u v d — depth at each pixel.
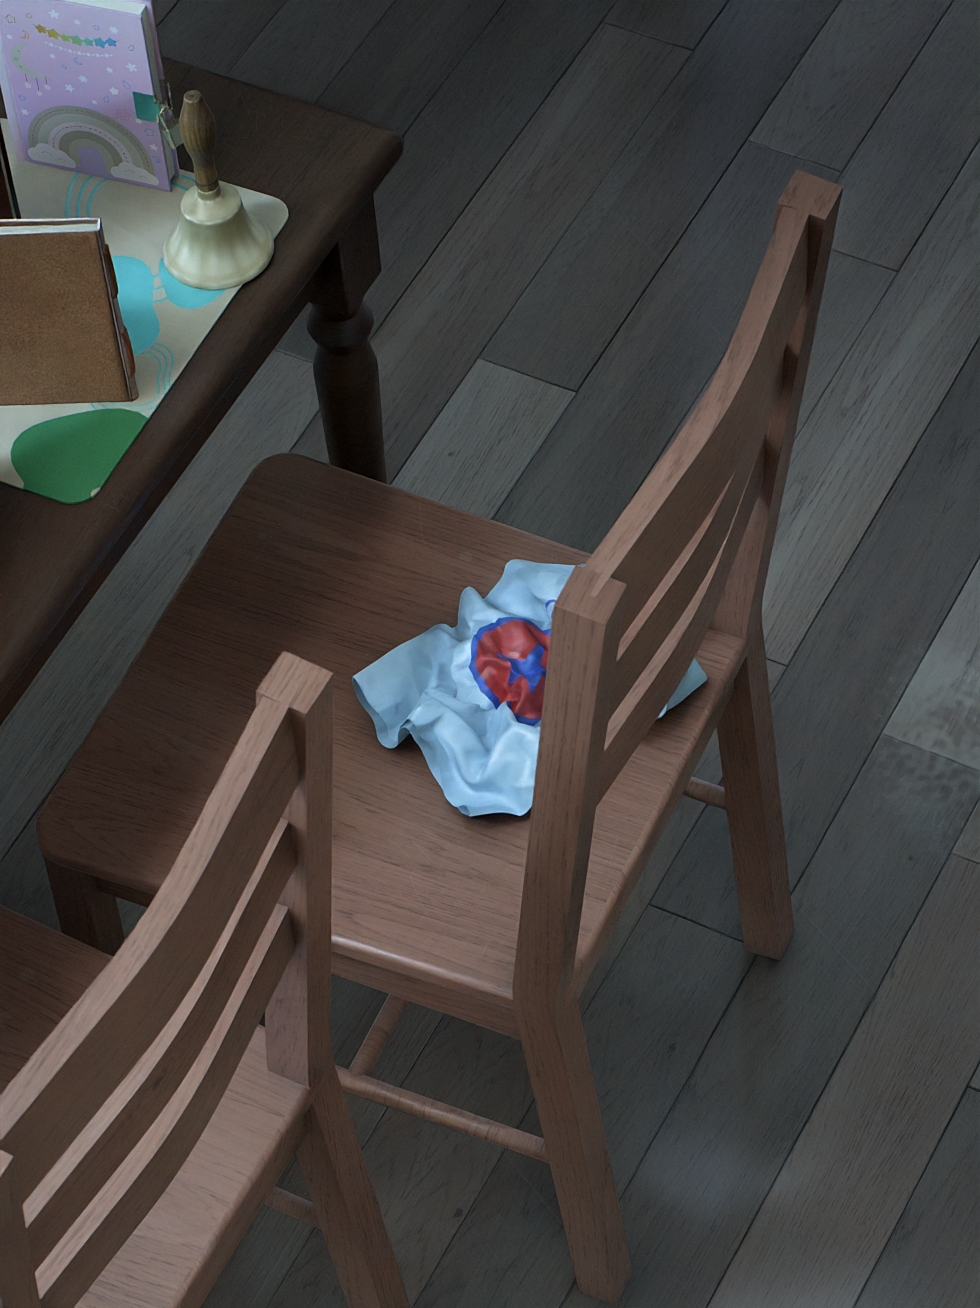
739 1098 3.000
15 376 2.413
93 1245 2.163
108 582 3.309
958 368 3.418
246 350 2.474
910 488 3.340
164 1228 2.436
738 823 2.908
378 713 2.632
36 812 3.174
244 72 3.665
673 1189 2.957
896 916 3.090
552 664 2.140
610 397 3.410
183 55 3.682
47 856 2.614
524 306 3.475
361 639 2.695
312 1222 2.720
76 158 2.544
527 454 3.375
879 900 3.100
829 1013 3.041
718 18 3.687
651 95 3.629
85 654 3.265
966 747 3.182
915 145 3.580
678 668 2.400
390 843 2.596
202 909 2.017
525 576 2.671
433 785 2.622
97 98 2.478
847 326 3.450
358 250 2.639
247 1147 2.467
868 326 3.449
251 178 2.552
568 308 3.472
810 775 3.170
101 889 2.667
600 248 3.514
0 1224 1.941
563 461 3.369
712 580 2.406
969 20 3.678
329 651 2.690
